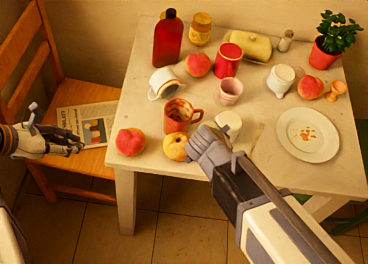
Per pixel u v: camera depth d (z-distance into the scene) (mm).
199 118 1037
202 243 1624
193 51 1242
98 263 1518
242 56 1124
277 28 1321
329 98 1194
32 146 684
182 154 948
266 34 1349
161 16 1171
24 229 1553
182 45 1251
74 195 1669
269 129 1099
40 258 1497
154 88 1065
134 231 1614
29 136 688
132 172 1050
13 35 1025
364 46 1350
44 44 1245
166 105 982
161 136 1036
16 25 1047
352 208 1818
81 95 1433
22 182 1610
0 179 1383
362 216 1511
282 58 1281
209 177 633
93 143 1314
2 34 1227
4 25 1231
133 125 1044
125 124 1042
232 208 563
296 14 1261
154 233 1621
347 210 1809
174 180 1779
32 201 1626
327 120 1126
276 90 1160
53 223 1585
